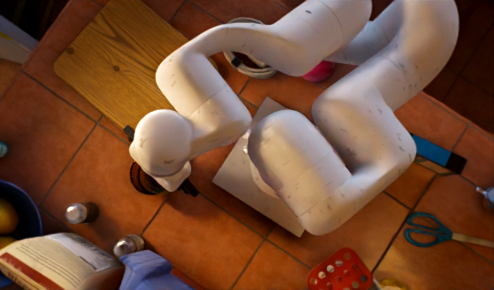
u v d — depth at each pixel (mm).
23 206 943
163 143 604
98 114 978
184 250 943
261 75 952
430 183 941
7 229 913
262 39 667
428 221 933
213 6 994
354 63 826
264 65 954
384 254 930
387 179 640
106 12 982
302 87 969
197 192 825
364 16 714
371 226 935
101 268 838
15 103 987
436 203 935
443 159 857
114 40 975
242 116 634
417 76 701
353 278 670
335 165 633
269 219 944
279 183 637
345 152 678
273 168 633
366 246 931
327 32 684
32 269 739
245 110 644
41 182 968
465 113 1969
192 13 994
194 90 622
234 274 935
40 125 980
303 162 620
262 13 989
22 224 954
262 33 659
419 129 952
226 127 623
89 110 980
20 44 1580
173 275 835
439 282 919
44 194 965
